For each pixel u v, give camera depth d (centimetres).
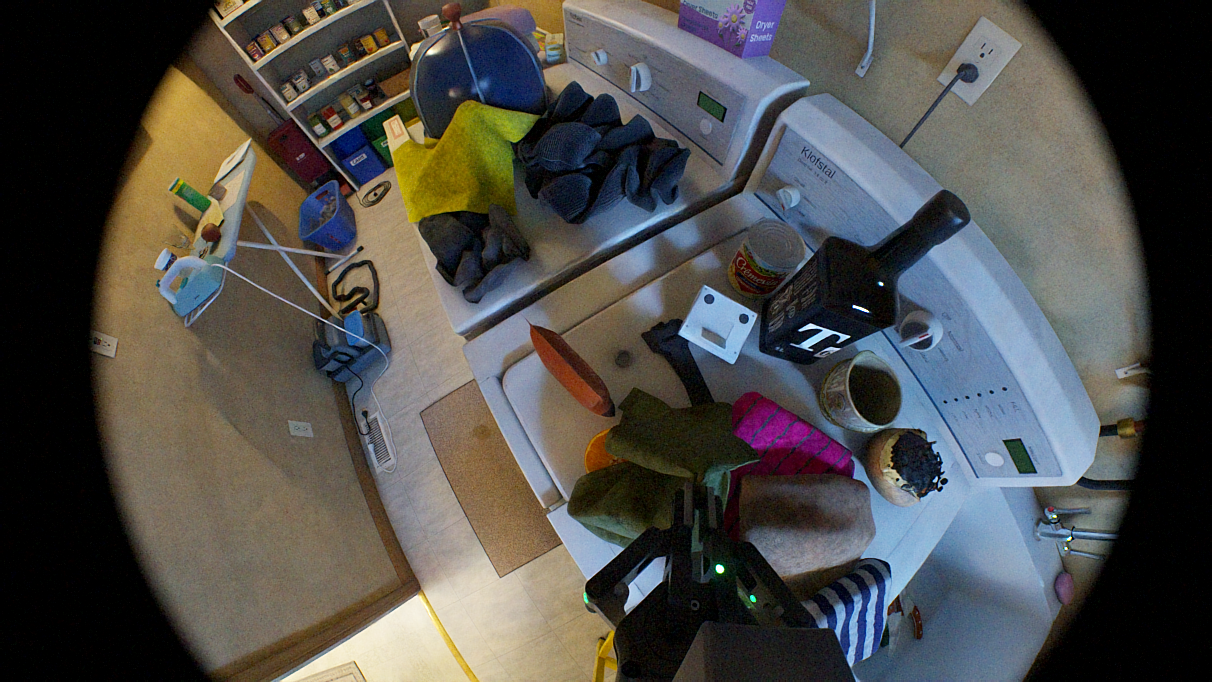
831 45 36.4
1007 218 28.0
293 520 67.3
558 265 44.8
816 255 27.7
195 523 36.8
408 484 114.9
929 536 30.4
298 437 87.4
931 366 33.0
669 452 24.3
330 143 149.2
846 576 25.5
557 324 41.5
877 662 48.3
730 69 37.5
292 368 99.8
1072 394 18.6
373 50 114.7
